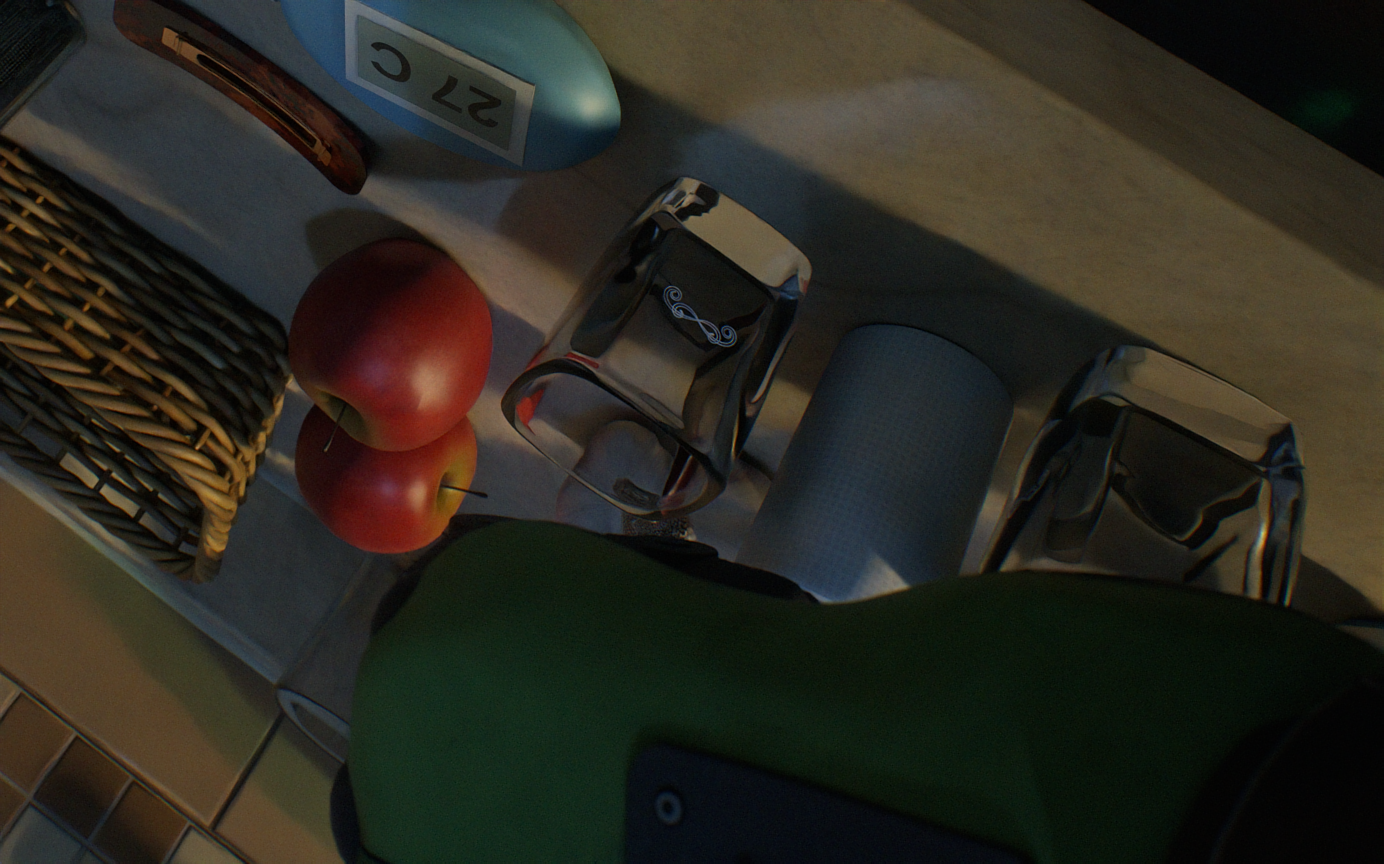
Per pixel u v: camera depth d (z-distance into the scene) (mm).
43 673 636
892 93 292
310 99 417
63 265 537
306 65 412
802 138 316
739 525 395
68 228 589
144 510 626
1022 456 349
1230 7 329
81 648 644
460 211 419
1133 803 106
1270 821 95
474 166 399
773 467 419
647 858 130
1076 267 296
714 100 324
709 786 128
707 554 211
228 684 648
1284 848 93
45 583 656
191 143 489
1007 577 129
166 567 612
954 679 120
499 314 449
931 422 320
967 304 323
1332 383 279
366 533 473
